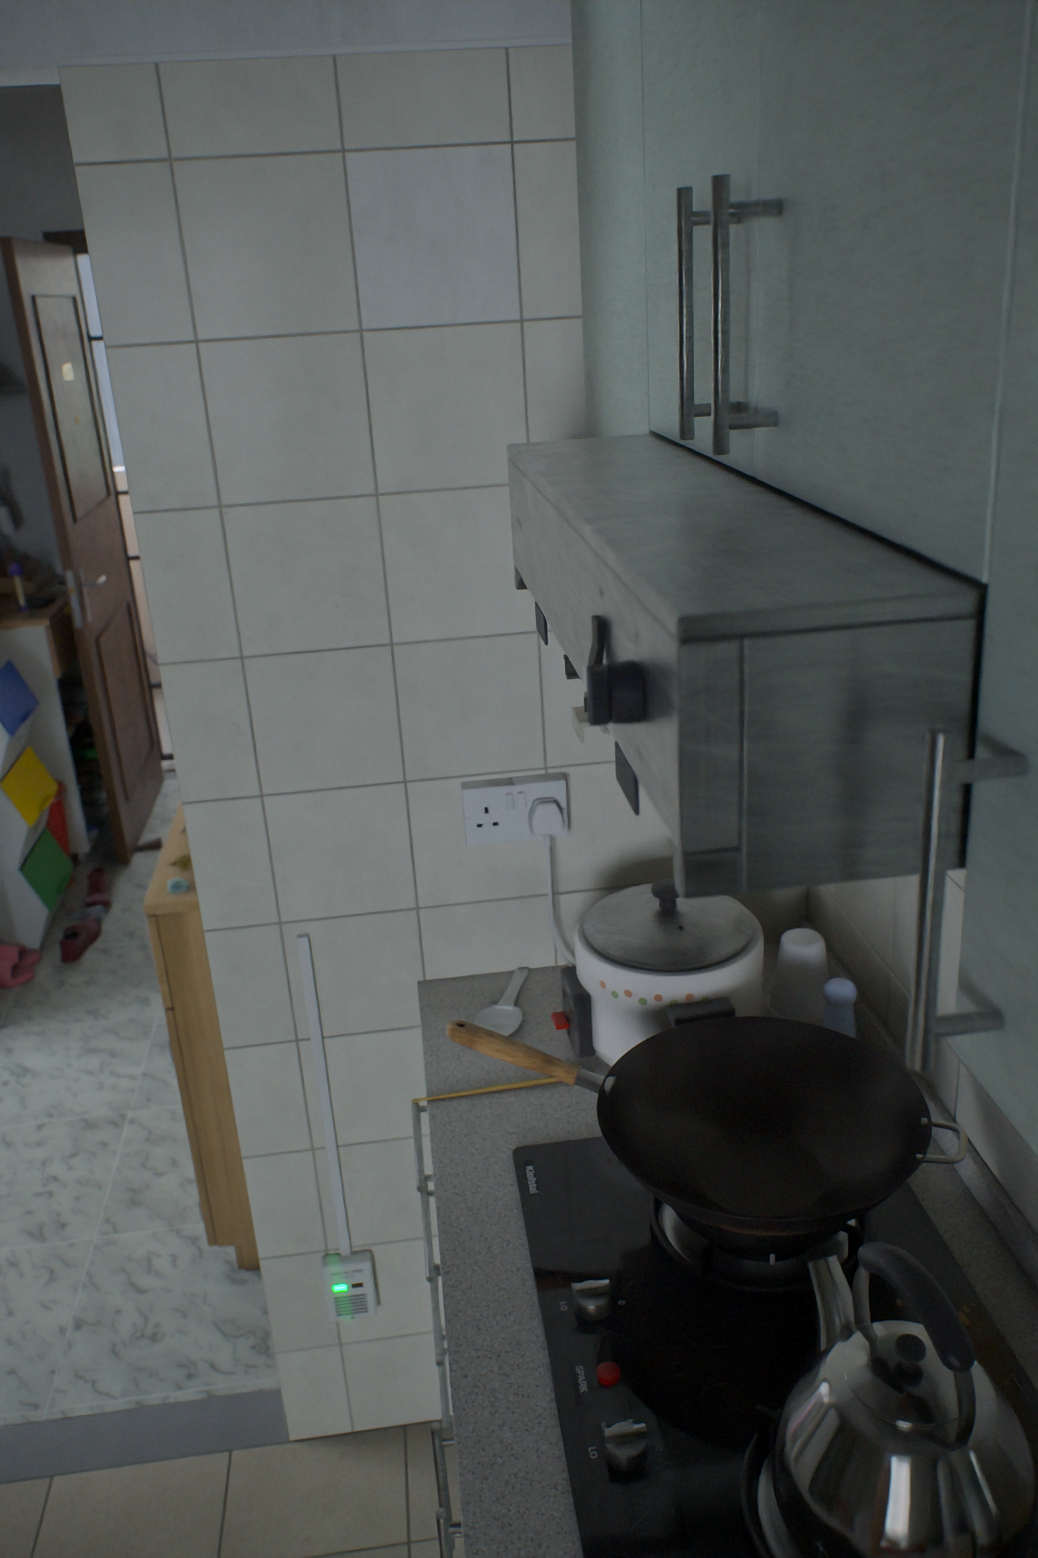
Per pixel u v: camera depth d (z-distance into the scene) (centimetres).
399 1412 216.6
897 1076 133.7
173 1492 208.0
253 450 157.2
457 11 142.9
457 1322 124.5
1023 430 51.2
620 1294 125.7
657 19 102.7
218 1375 230.3
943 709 57.9
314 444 157.8
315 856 177.8
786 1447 96.3
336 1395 213.5
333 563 163.4
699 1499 104.1
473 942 185.7
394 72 144.3
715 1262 128.5
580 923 164.7
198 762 170.8
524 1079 162.0
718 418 81.3
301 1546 197.7
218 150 145.0
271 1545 198.2
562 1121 153.5
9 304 451.9
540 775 176.9
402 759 174.4
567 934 187.2
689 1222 127.6
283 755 171.9
